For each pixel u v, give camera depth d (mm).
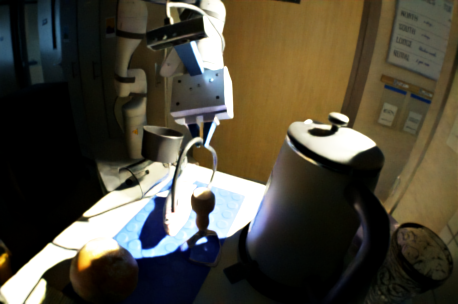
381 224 135
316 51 1148
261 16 1139
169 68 369
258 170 1639
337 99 1240
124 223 356
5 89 2899
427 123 331
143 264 288
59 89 1292
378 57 1105
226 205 424
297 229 218
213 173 442
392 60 1064
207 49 362
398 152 1300
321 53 1144
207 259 312
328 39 1093
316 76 1217
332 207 193
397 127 1236
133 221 359
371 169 173
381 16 982
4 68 2646
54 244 282
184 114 353
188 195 394
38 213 1166
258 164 1615
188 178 463
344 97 1264
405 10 887
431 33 870
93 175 1853
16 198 1068
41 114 1151
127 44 559
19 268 889
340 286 159
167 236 342
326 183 189
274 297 255
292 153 215
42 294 194
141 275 271
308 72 1220
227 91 345
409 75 1063
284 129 1434
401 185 396
